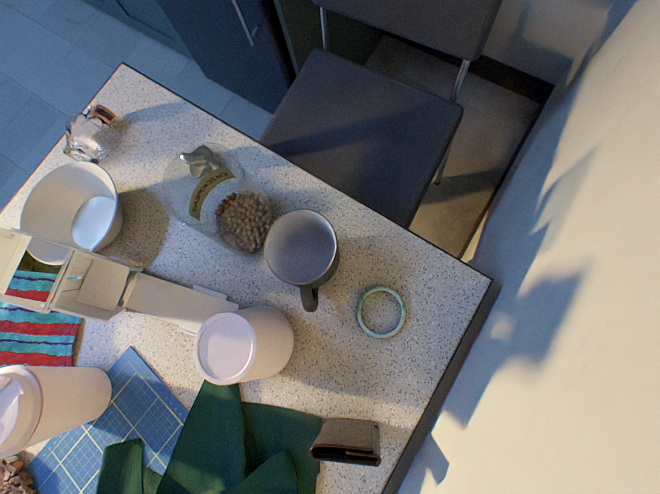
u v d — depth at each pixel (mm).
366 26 1283
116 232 512
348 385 442
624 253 232
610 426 164
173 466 437
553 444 196
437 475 333
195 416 450
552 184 513
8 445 345
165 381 469
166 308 488
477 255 829
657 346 163
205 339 345
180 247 515
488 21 618
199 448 440
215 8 955
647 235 218
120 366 478
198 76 1518
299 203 512
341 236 492
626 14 675
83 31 1658
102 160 568
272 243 424
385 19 715
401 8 677
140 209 538
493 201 1113
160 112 579
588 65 778
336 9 757
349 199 505
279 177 526
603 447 161
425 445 419
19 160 1510
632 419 154
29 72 1630
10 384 359
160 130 570
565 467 178
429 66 1403
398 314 457
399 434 422
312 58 885
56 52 1643
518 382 277
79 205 542
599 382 188
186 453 440
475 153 1290
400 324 442
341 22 1117
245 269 495
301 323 468
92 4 1538
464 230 1224
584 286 259
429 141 793
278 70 1044
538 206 522
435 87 1377
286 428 433
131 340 488
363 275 475
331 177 798
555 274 323
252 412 446
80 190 532
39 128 1542
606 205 298
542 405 228
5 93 1615
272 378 455
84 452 455
